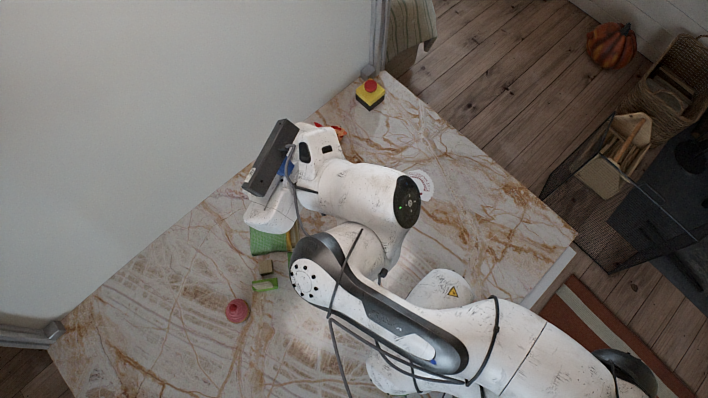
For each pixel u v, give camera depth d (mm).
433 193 1209
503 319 466
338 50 1158
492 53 2272
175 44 741
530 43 2301
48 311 1004
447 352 447
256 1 810
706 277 1791
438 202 1198
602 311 1745
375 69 1330
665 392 1610
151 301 1097
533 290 1106
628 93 2179
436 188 1214
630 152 1969
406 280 1116
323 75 1196
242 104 1018
